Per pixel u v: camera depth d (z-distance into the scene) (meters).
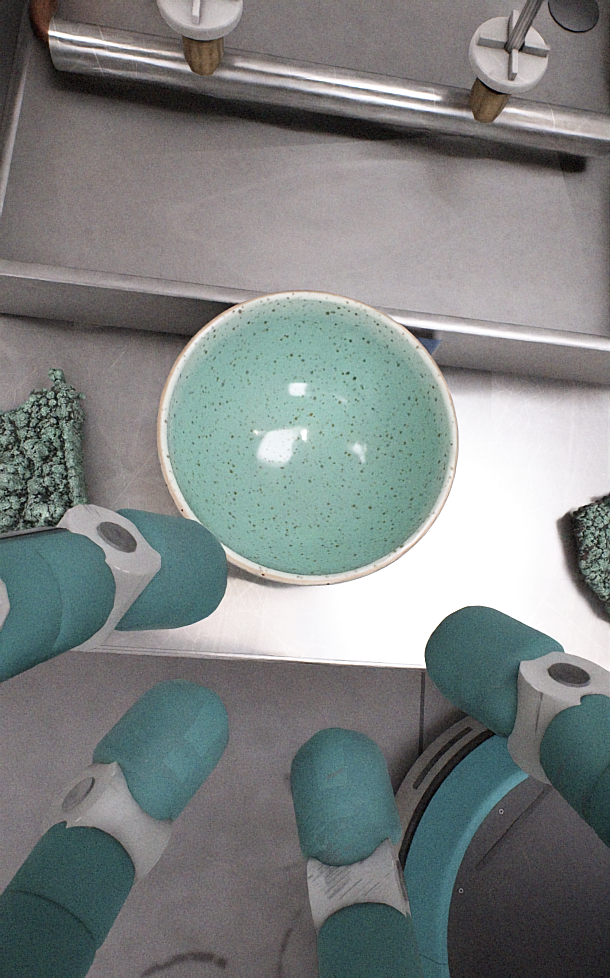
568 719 0.094
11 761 1.061
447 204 0.364
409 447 0.297
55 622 0.074
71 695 1.092
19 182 0.332
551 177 0.377
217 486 0.293
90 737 1.084
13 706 1.076
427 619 0.326
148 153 0.345
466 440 0.347
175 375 0.254
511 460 0.348
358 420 0.315
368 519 0.299
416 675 1.177
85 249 0.330
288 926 1.073
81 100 0.345
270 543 0.290
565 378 0.353
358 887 0.108
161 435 0.248
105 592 0.084
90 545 0.085
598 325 0.364
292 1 0.375
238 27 0.367
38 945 0.085
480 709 0.110
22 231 0.328
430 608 0.328
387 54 0.377
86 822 0.100
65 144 0.339
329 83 0.336
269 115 0.359
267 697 1.134
